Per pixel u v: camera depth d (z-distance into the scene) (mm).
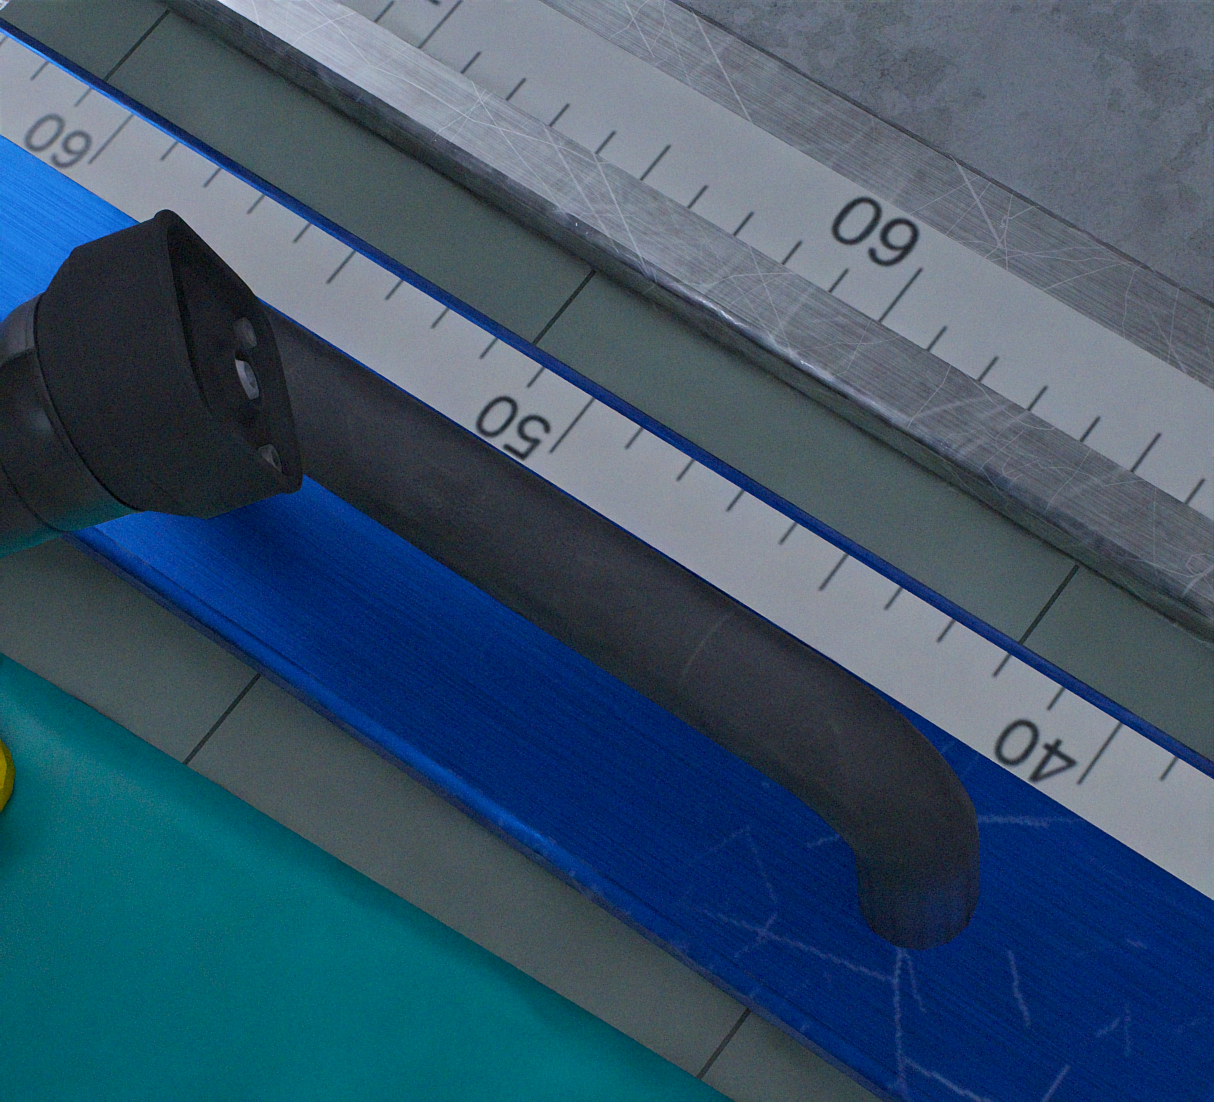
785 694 402
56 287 335
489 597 469
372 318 492
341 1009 457
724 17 1611
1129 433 485
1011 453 486
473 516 419
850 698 402
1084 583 486
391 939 461
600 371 512
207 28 549
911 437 491
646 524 471
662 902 445
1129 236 1529
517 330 517
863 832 404
